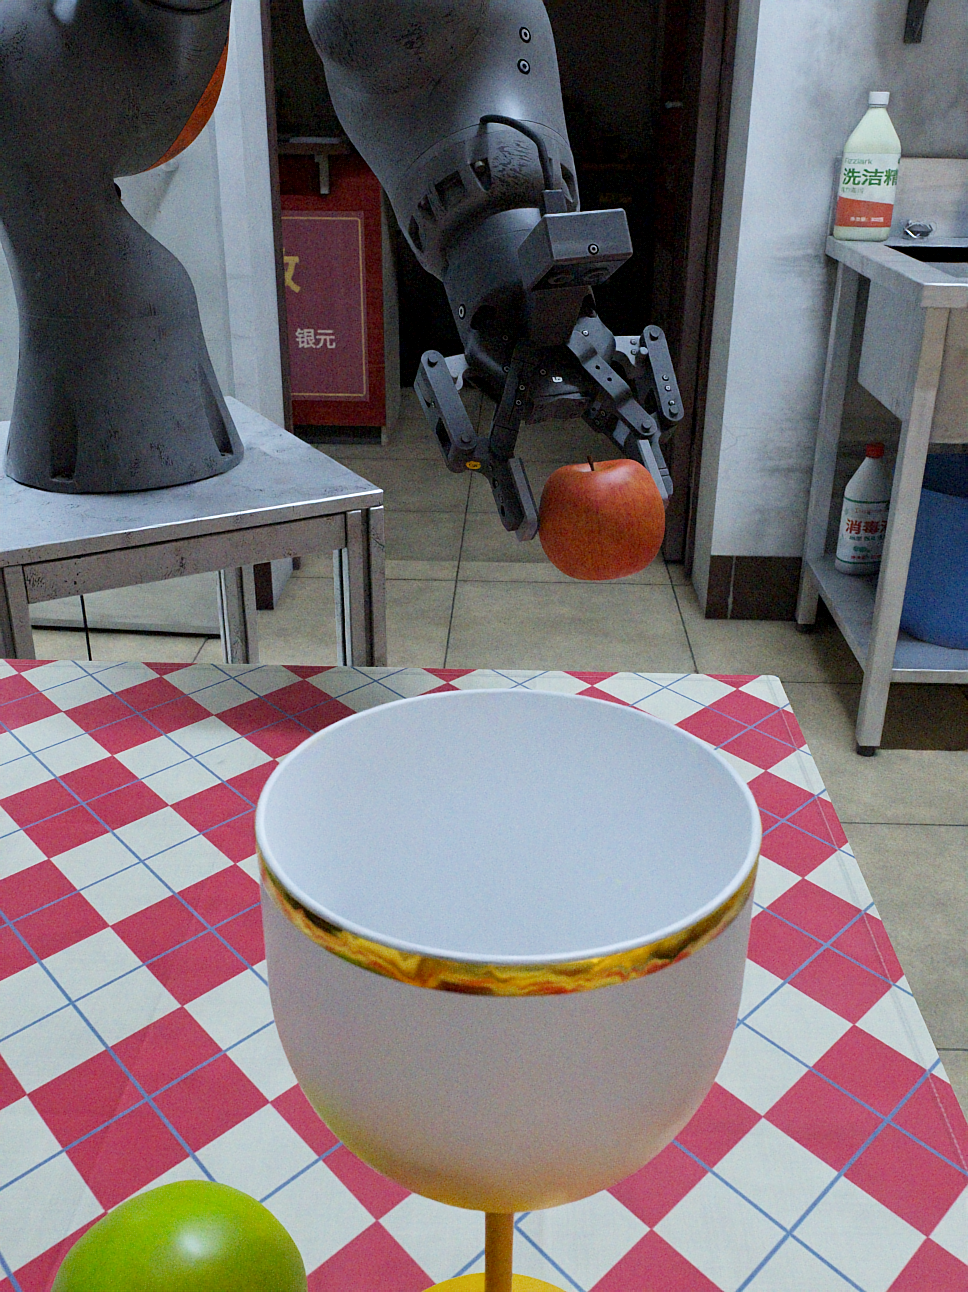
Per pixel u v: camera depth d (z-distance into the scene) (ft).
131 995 1.610
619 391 2.085
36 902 1.790
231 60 7.336
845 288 7.569
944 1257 1.260
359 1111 0.781
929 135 7.395
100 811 2.014
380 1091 0.762
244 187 7.632
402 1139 0.772
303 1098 1.450
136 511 3.696
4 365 7.693
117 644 8.258
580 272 1.913
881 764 6.897
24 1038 1.535
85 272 3.674
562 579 9.423
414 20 2.040
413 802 1.028
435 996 0.714
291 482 3.978
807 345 7.932
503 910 1.075
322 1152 1.377
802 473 8.283
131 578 3.609
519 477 2.004
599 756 1.008
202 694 2.402
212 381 4.080
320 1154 1.374
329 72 2.203
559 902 1.067
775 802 2.061
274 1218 1.090
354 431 12.817
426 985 0.711
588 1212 1.307
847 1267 1.248
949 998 5.127
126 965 1.664
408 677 2.480
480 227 2.099
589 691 2.431
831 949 1.711
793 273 7.750
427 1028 0.725
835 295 7.670
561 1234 1.281
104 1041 1.532
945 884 5.862
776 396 8.074
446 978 0.705
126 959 1.676
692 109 9.223
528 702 1.008
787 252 7.698
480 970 0.699
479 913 1.073
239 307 7.936
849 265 7.108
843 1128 1.416
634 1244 1.271
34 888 1.820
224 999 1.605
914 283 5.922
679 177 10.906
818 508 8.156
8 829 1.963
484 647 8.274
